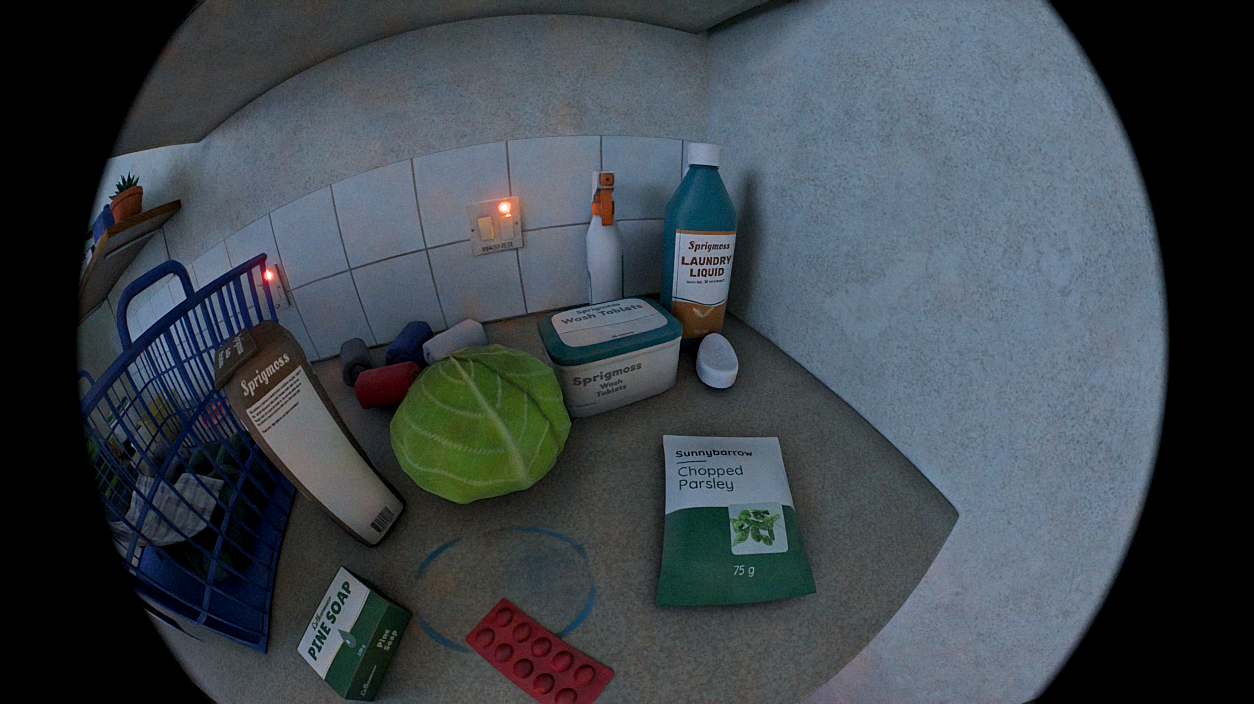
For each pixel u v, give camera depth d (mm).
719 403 341
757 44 284
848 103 215
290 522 155
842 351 329
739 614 149
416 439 157
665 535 199
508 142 378
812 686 87
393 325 448
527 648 129
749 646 127
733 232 348
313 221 301
